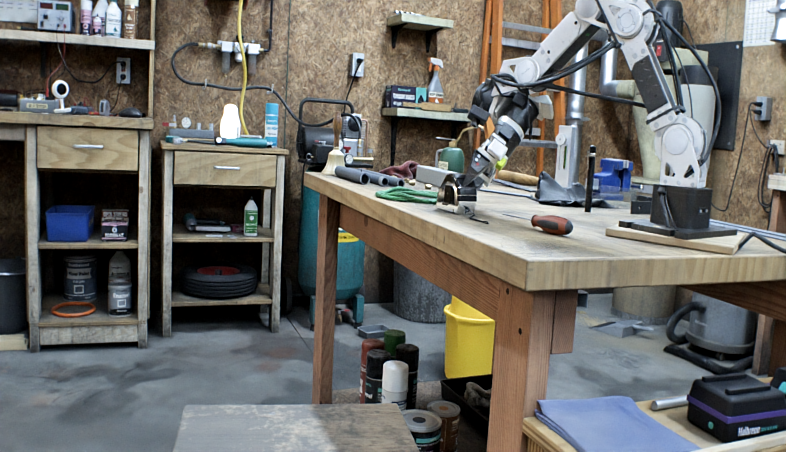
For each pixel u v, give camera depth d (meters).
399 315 3.651
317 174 1.839
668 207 1.035
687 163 1.025
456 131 3.953
